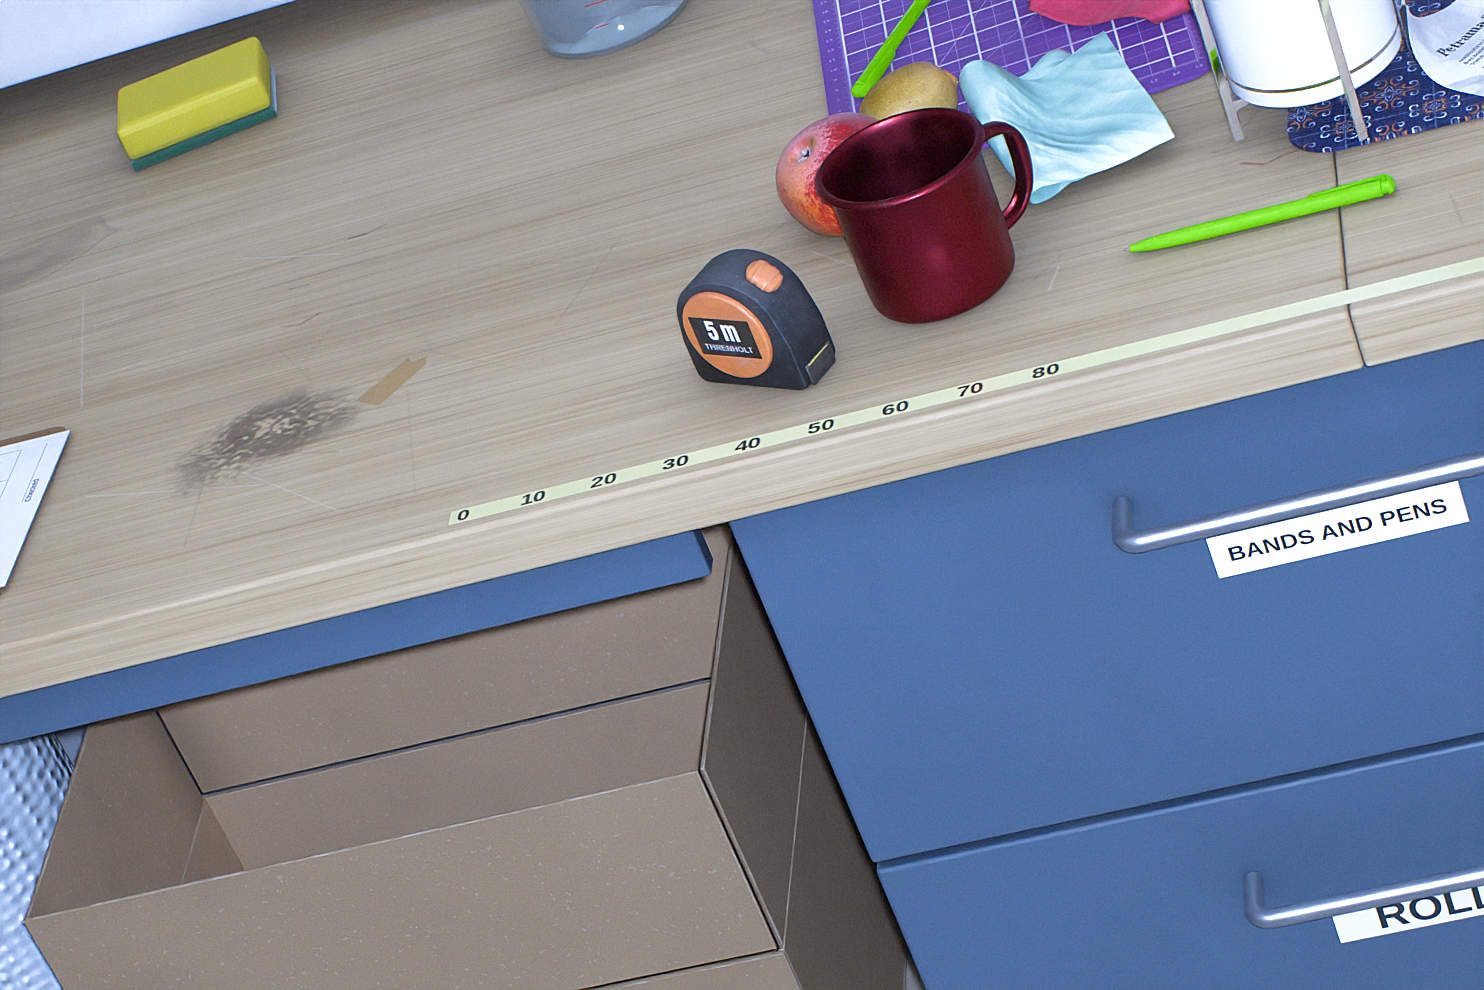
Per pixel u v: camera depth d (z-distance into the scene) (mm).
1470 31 1992
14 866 2605
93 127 2541
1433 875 2043
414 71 2427
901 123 1981
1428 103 1953
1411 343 1843
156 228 2385
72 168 2502
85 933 2427
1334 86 1936
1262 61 1937
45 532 2134
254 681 2103
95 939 2430
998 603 2003
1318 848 2082
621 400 2019
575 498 1959
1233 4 1923
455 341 2133
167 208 2402
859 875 2596
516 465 2006
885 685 2045
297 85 2475
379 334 2172
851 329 1990
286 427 2127
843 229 1960
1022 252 1989
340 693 2668
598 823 2325
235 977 2437
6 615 2078
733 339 1957
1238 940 2128
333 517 2032
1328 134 1965
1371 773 2046
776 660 2514
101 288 2348
